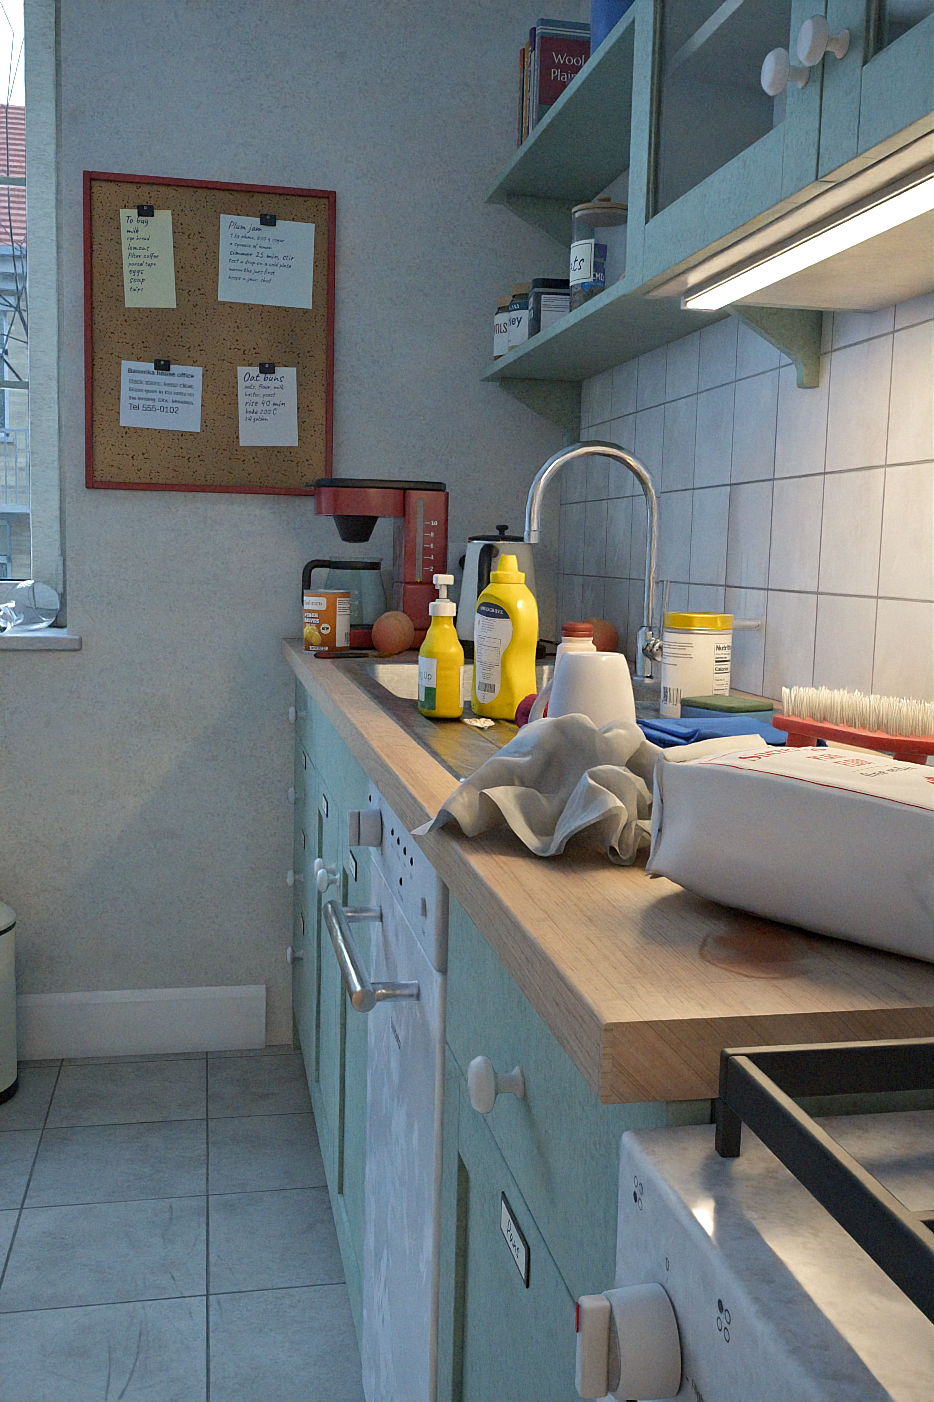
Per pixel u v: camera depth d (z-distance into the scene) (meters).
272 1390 1.685
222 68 2.599
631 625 2.362
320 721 2.164
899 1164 0.501
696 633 1.532
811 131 1.007
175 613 2.707
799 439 1.696
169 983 2.796
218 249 2.626
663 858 0.707
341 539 2.518
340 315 2.702
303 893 2.526
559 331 2.097
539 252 2.770
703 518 2.022
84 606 2.669
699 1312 0.441
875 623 1.503
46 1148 2.341
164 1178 2.241
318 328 2.684
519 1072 0.784
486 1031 0.887
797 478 1.701
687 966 0.603
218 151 2.616
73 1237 2.043
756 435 1.828
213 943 2.805
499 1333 0.881
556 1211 0.710
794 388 1.711
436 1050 1.051
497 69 2.707
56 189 2.804
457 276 2.741
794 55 1.037
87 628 2.675
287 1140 2.398
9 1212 2.114
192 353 2.640
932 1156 0.508
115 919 2.757
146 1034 2.781
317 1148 2.369
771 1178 0.487
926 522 1.397
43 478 2.858
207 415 2.660
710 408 1.995
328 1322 1.836
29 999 2.731
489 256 2.749
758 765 0.676
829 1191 0.415
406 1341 1.200
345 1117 1.842
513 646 1.485
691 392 2.073
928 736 0.953
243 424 2.675
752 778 0.662
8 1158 2.299
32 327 2.817
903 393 1.443
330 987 2.066
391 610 2.633
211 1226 2.087
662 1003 0.552
